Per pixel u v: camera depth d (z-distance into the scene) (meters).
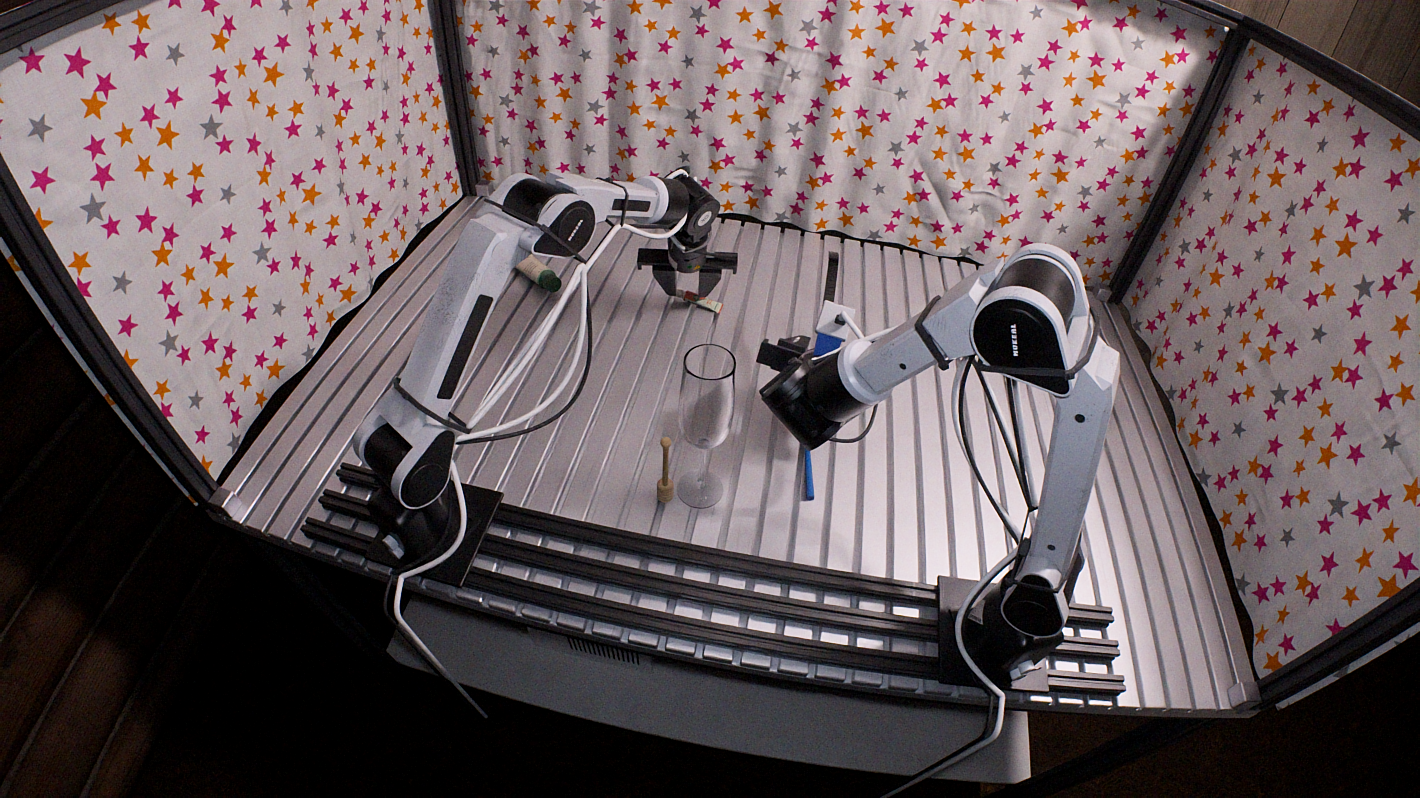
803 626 0.646
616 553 0.693
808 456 0.798
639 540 0.689
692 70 1.024
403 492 0.542
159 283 0.567
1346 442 0.536
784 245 1.161
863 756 1.103
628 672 1.200
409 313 0.961
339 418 0.799
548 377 0.879
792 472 0.791
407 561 0.632
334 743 1.205
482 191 1.228
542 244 0.546
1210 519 1.818
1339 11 0.738
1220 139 0.827
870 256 1.159
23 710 0.741
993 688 0.554
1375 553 0.464
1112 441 0.865
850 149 1.086
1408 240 0.461
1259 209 0.728
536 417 0.841
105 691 0.959
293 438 0.765
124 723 1.029
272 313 0.774
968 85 0.943
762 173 1.151
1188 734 0.665
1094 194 1.026
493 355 0.903
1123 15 0.790
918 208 1.135
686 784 1.243
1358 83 0.486
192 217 0.602
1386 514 0.465
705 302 1.003
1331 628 0.501
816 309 1.049
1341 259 0.565
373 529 0.683
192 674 1.244
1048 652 0.545
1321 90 0.585
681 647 0.621
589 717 1.128
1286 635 0.565
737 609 0.648
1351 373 0.543
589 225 0.585
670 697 1.171
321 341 0.896
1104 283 1.161
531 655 1.206
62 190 0.416
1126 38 0.814
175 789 1.041
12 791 0.707
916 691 0.609
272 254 0.745
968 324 0.410
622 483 0.761
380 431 0.564
